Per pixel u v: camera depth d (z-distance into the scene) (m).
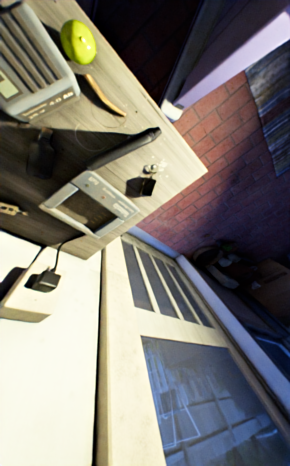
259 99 0.944
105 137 0.295
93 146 0.300
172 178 0.369
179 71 0.670
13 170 0.299
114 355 0.268
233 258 1.751
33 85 0.189
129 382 0.248
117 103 0.269
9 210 0.327
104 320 0.326
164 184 0.374
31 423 0.169
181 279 1.307
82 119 0.273
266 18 0.308
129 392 0.236
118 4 0.649
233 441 0.416
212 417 0.434
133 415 0.216
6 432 0.155
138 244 1.280
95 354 0.272
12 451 0.149
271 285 1.802
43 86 0.191
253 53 0.368
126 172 0.341
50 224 0.380
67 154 0.300
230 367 0.702
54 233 0.397
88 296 0.368
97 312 0.348
